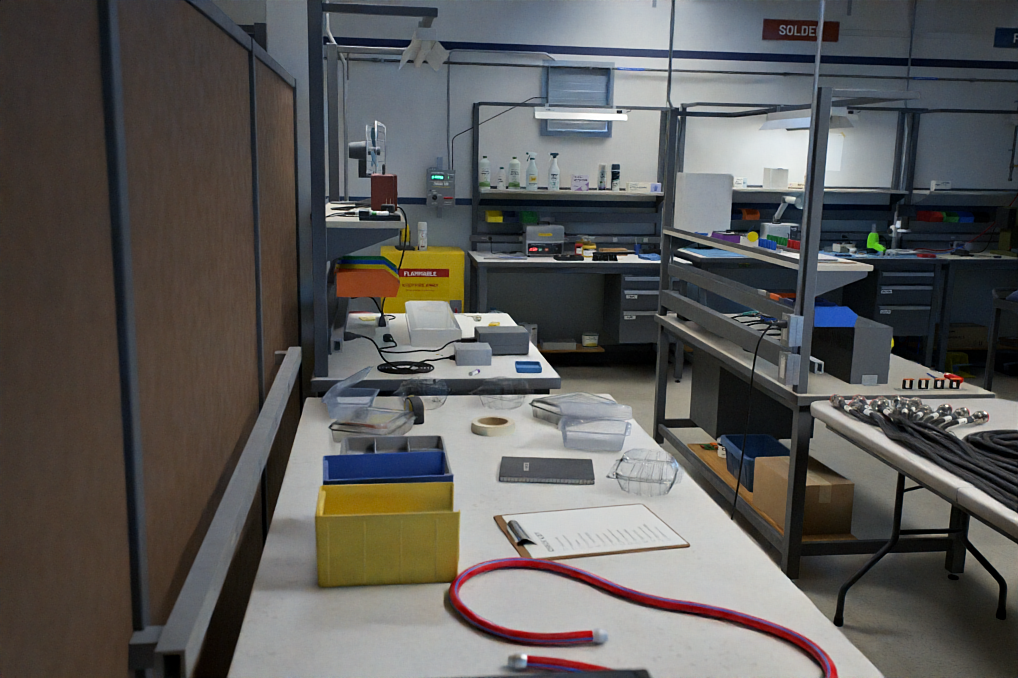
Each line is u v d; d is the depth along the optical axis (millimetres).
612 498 2035
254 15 6746
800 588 3633
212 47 1671
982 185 7732
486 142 7130
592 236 7296
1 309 723
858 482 4855
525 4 6982
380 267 3167
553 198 7278
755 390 4892
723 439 4418
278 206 2787
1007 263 7063
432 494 1733
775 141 7430
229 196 1851
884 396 3522
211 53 1660
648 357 7618
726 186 4802
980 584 3710
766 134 7410
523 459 2244
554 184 7046
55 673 842
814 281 3432
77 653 903
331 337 2872
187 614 1146
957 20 7446
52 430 834
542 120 7153
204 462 1566
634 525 1876
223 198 1778
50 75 836
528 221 7028
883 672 3051
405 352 3268
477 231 7247
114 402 1031
